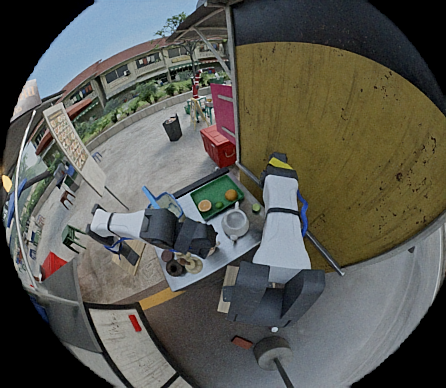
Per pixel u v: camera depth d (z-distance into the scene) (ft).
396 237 0.568
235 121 2.329
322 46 0.502
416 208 0.338
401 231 0.509
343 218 1.259
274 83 1.220
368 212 0.903
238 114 2.181
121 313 1.514
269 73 1.174
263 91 1.435
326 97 0.835
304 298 0.289
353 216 1.108
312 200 1.667
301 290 0.293
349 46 0.315
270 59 1.019
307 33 0.490
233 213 2.118
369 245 0.937
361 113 0.627
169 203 2.237
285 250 0.415
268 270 0.350
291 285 0.382
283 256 0.396
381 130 0.528
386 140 0.519
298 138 1.411
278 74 1.092
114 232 0.735
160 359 1.000
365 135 0.690
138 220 0.764
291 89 1.097
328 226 1.546
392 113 0.365
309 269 0.336
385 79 0.258
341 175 1.104
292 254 0.399
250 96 1.686
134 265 1.581
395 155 0.482
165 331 2.415
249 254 2.291
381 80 0.296
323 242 1.749
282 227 0.500
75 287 0.784
